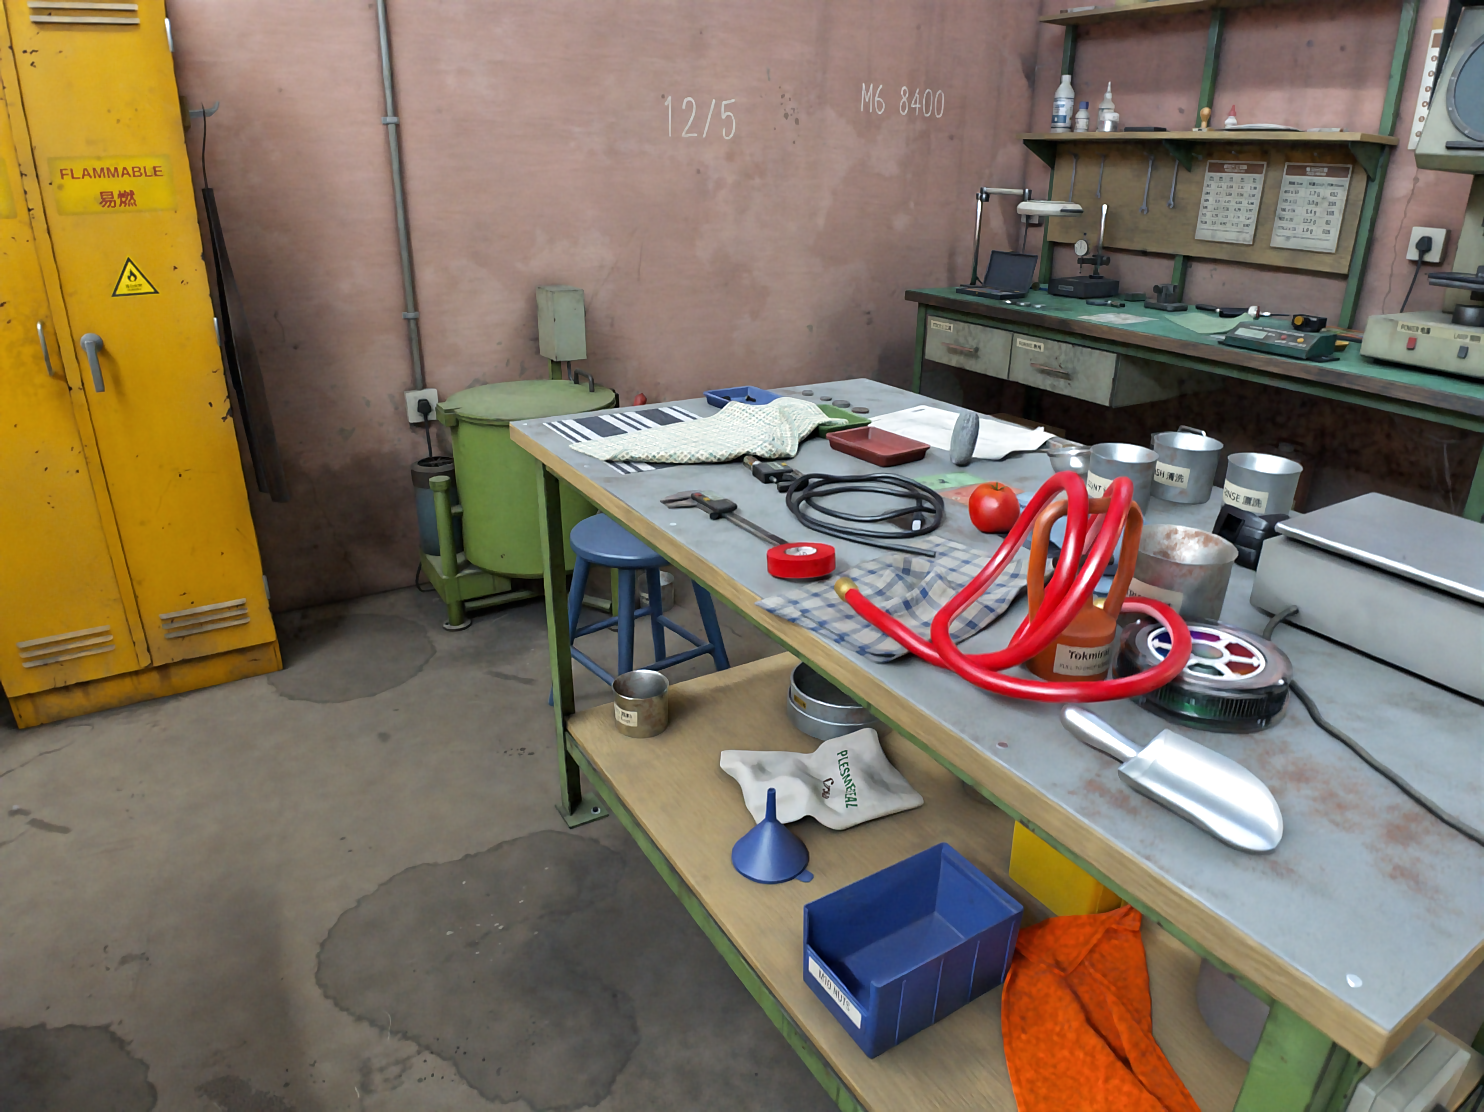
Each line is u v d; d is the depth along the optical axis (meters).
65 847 1.672
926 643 0.781
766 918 1.280
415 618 2.591
